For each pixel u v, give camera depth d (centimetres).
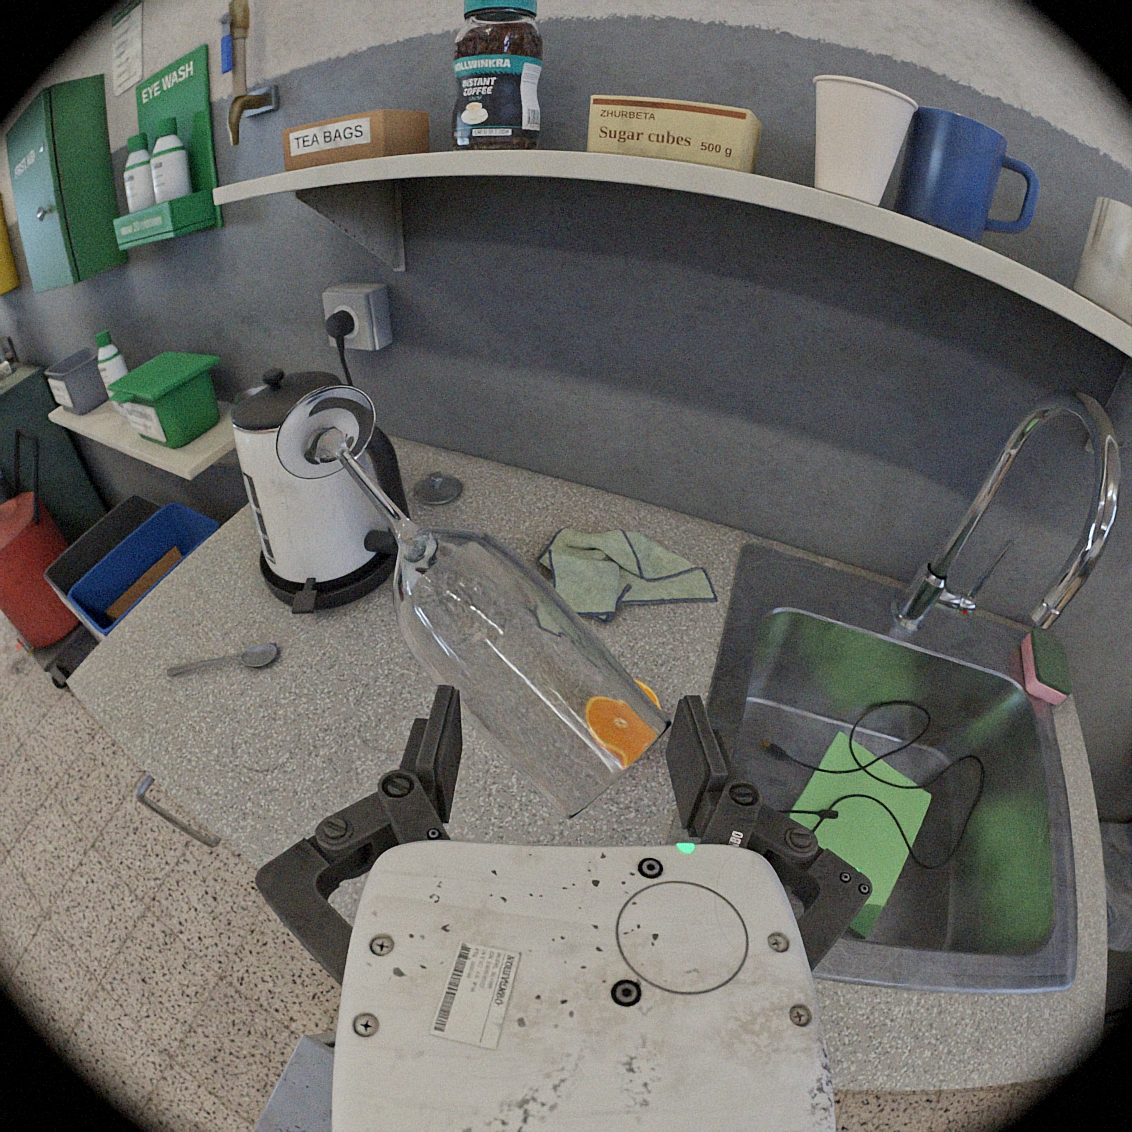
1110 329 20.5
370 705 45.2
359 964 7.5
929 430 48.9
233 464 93.7
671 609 56.5
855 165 25.9
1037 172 26.7
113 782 108.2
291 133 36.7
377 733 43.2
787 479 60.4
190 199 54.9
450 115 44.4
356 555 52.7
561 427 68.1
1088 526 24.7
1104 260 21.7
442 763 13.9
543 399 66.3
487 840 37.2
